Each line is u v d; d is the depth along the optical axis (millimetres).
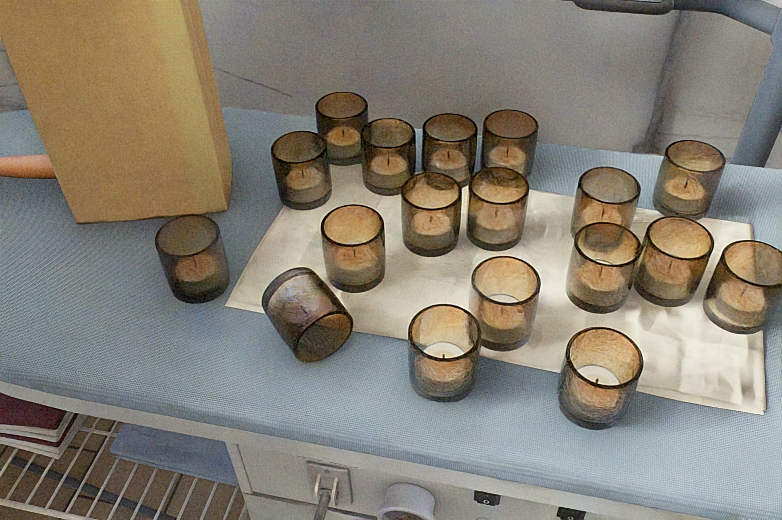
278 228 745
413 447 577
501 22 1091
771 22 783
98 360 636
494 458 566
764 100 822
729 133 1135
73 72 648
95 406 665
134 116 687
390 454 586
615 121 1164
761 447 564
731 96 1093
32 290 695
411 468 619
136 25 629
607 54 1089
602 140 1193
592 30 1069
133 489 1554
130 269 712
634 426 580
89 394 626
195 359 634
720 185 782
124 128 693
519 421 585
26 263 721
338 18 1144
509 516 739
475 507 741
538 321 654
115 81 662
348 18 1140
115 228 754
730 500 538
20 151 850
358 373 621
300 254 719
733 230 730
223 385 615
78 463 1600
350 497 777
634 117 1151
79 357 638
